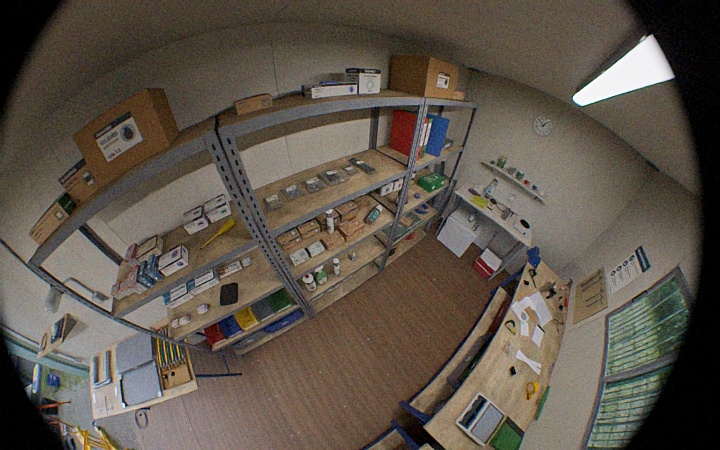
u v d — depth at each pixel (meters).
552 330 0.738
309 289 1.474
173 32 0.235
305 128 0.946
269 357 1.500
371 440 0.918
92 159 0.195
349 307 1.935
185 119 0.535
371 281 2.163
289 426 1.004
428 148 1.294
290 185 0.997
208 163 0.727
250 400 1.142
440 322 1.735
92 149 0.184
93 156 0.195
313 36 0.606
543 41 0.192
